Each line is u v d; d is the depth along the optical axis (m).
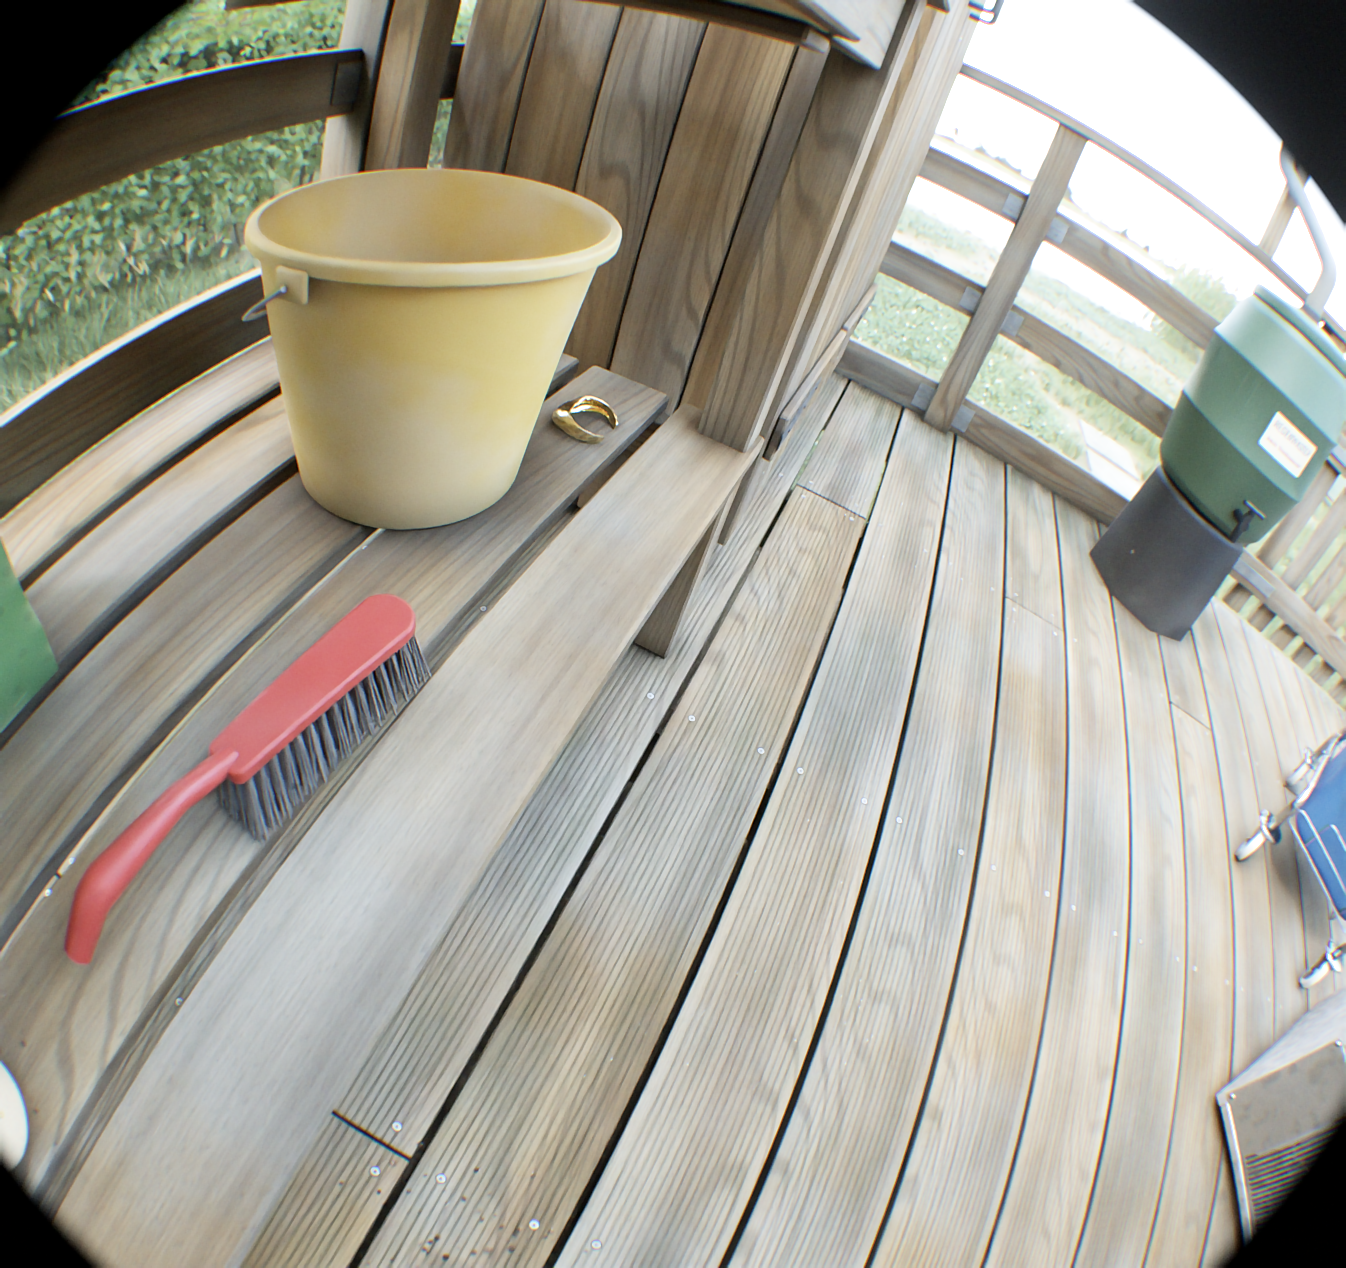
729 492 0.687
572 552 0.573
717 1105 0.623
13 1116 0.192
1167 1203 0.581
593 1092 0.608
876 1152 0.614
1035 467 1.638
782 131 0.625
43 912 0.288
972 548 1.353
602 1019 0.657
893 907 0.811
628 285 0.825
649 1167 0.569
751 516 1.217
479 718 0.457
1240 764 1.192
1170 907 0.905
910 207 8.198
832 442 1.464
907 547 1.285
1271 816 0.983
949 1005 0.747
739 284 0.773
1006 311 1.400
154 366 0.574
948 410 1.626
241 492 0.529
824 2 0.194
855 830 0.868
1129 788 1.052
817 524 1.253
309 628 0.465
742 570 1.121
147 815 0.285
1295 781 1.171
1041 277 7.654
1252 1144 0.580
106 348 0.507
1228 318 1.023
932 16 0.467
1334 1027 0.554
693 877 0.781
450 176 0.510
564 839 0.772
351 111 0.599
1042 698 1.123
